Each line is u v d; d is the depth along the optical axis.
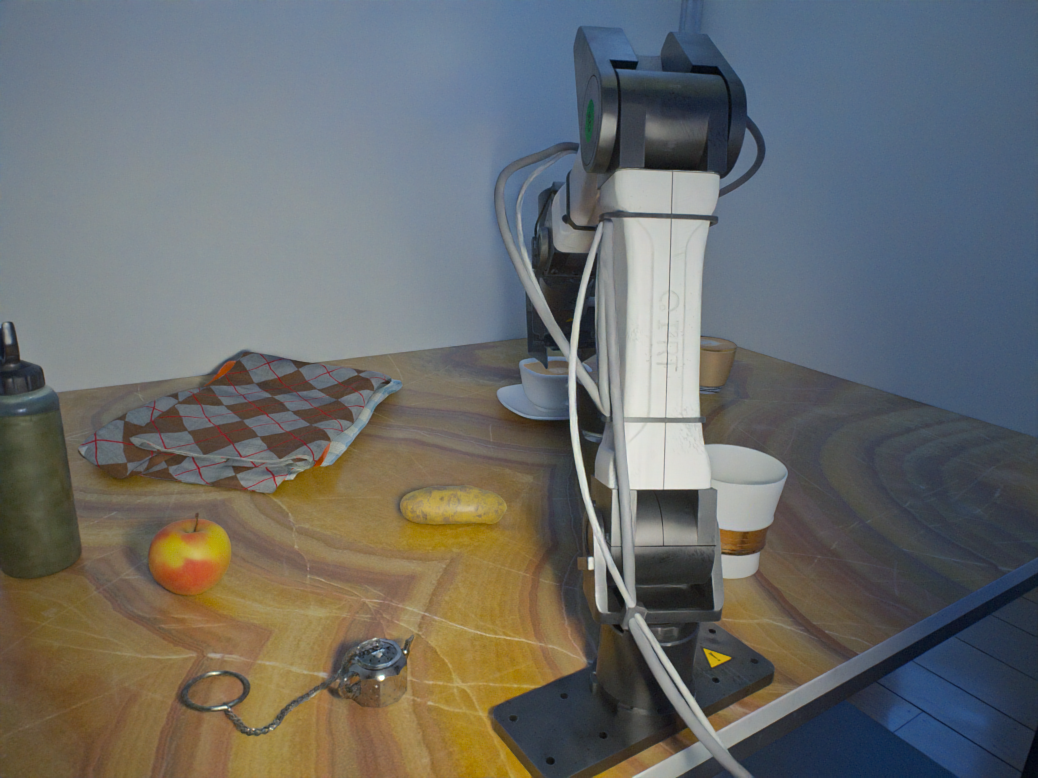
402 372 1.198
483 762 0.450
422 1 1.155
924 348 1.155
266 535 0.693
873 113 1.171
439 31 1.184
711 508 0.461
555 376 0.989
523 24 1.259
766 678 0.522
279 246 1.144
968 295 1.091
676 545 0.459
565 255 0.685
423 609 0.594
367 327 1.263
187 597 0.595
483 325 1.390
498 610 0.597
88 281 1.018
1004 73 1.013
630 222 0.453
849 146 1.212
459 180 1.277
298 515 0.732
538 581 0.640
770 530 0.746
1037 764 1.056
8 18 0.892
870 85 1.169
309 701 0.492
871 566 0.688
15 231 0.957
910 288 1.161
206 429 0.866
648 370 0.457
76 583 0.606
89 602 0.583
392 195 1.220
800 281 1.323
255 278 1.138
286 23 1.060
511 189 1.338
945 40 1.069
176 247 1.066
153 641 0.542
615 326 0.449
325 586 0.618
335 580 0.627
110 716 0.471
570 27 1.309
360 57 1.129
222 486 0.778
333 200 1.169
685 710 0.395
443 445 0.917
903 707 1.673
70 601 0.583
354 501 0.765
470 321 1.371
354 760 0.447
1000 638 1.935
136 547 0.662
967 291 1.091
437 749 0.458
